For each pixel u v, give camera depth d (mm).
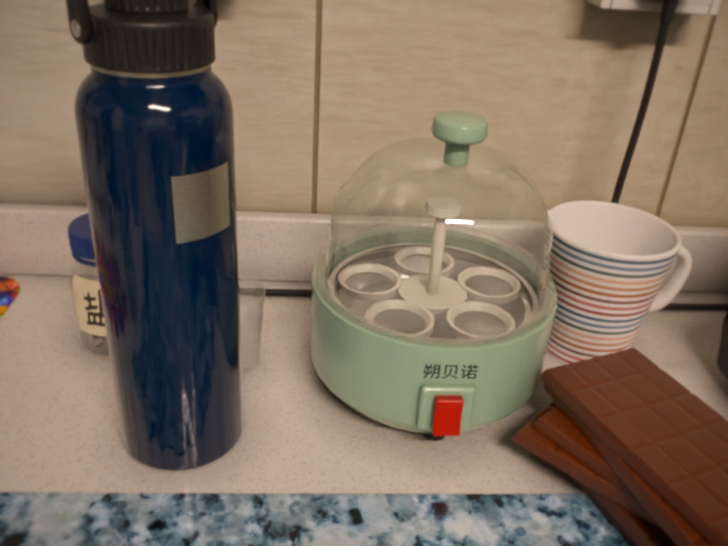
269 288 582
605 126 560
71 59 512
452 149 383
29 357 479
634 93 548
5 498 369
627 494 367
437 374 391
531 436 403
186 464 392
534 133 560
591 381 415
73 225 463
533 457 424
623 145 569
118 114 295
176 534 356
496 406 414
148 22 284
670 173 585
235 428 408
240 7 501
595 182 584
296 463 407
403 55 524
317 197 577
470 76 535
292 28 510
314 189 576
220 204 334
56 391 450
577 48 529
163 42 289
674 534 332
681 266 516
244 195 572
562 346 507
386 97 539
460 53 526
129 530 356
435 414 392
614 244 530
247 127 544
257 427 432
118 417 432
